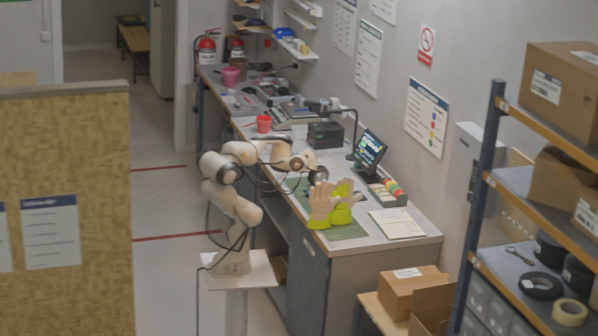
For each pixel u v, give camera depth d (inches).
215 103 274.54
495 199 142.58
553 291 109.08
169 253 216.14
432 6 157.86
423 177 168.26
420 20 163.10
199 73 248.80
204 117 275.32
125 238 115.98
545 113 101.98
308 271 166.60
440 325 132.86
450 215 158.87
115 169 110.92
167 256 214.66
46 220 110.37
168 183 254.75
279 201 198.31
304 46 217.95
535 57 102.60
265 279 154.26
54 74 250.17
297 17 224.33
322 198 158.58
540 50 101.45
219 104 275.21
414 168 171.75
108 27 380.30
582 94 94.82
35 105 103.07
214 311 193.12
